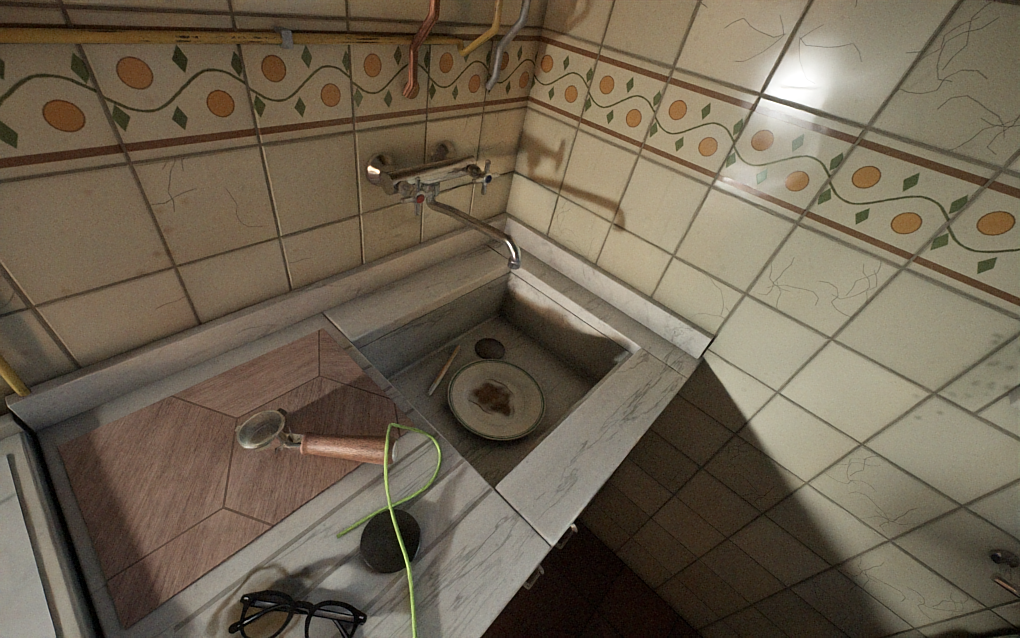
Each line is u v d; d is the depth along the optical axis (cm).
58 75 40.7
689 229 79.7
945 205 55.3
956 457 65.4
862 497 77.7
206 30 46.8
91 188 47.3
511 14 76.0
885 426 70.6
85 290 52.4
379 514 53.9
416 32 64.8
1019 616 68.2
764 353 79.4
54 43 38.3
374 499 55.8
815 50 57.8
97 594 44.1
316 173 65.9
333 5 54.5
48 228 46.5
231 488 53.8
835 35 55.9
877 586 82.5
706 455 98.2
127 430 57.2
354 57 60.1
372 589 48.2
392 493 56.8
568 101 86.0
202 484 53.6
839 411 74.4
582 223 95.8
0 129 40.0
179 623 43.4
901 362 65.4
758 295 75.9
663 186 79.7
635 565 135.0
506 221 109.4
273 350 71.4
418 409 87.4
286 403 64.2
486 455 82.0
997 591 68.9
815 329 71.9
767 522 94.1
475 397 91.4
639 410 74.6
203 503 51.9
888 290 62.9
